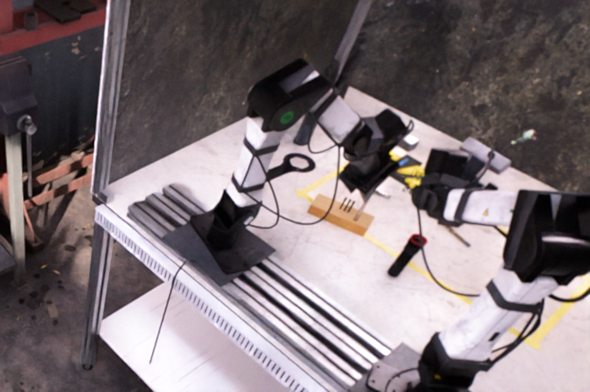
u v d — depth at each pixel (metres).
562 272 0.795
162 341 2.021
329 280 1.329
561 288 1.330
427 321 1.256
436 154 1.058
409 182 1.554
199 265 1.288
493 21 1.506
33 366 2.211
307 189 1.546
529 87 1.510
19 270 2.382
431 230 1.450
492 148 1.033
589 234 0.781
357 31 1.792
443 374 0.988
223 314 1.259
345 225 1.437
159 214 1.442
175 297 2.156
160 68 1.351
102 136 1.366
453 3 1.560
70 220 2.763
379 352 1.156
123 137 1.439
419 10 1.634
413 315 1.266
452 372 0.979
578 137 1.476
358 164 1.238
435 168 1.063
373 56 1.798
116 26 1.137
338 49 1.848
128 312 2.103
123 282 2.508
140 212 1.410
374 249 1.401
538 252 0.779
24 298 2.435
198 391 1.891
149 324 2.069
